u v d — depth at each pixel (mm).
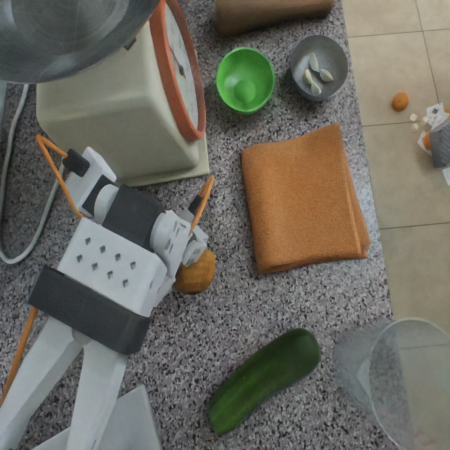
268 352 349
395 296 1225
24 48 250
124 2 273
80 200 240
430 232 1279
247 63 460
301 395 376
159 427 370
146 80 295
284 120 456
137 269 169
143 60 299
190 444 366
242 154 432
